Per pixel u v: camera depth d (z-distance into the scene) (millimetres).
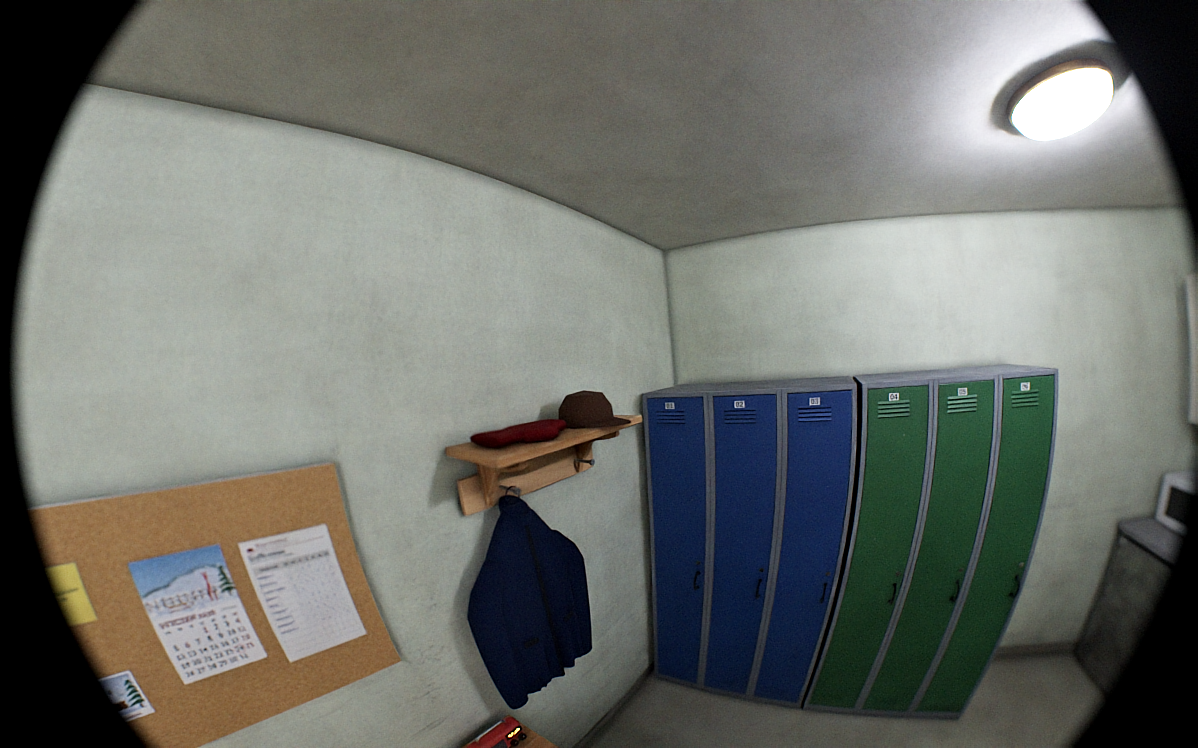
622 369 1555
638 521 1599
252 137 377
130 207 194
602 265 1477
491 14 371
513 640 792
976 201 868
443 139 729
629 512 1538
